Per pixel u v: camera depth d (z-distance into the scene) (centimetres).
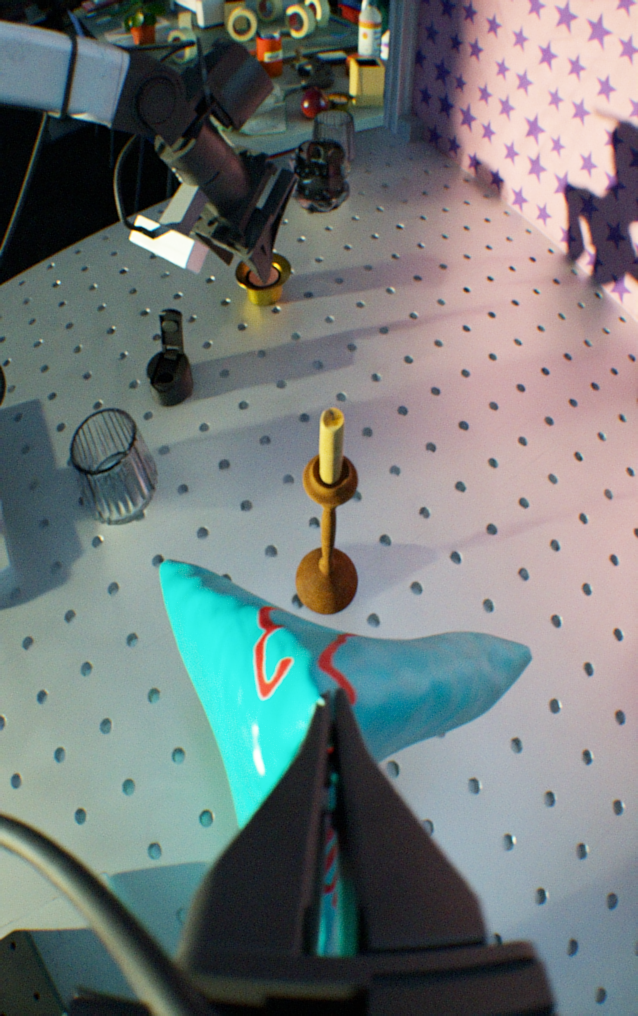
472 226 78.3
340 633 19.9
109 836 39.1
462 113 81.7
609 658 45.3
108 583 50.2
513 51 65.9
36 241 219.8
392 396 60.8
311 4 164.3
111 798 40.6
